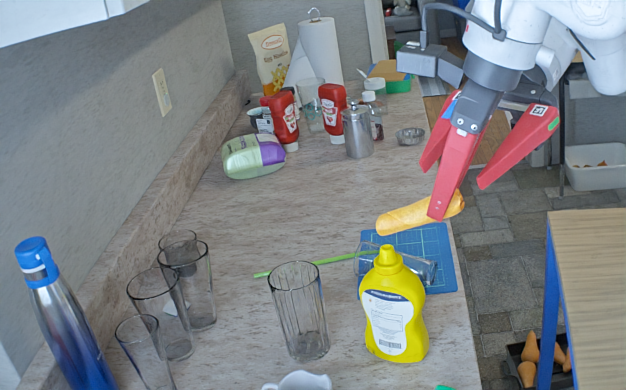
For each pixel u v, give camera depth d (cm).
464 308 97.9
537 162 339.8
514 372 193.2
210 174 166.2
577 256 107.4
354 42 319.6
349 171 153.7
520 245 272.1
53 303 77.0
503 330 222.3
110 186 120.7
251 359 94.7
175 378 92.6
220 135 185.7
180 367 95.0
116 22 128.6
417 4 620.2
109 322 103.9
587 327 89.6
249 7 315.2
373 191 141.6
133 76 136.5
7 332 80.0
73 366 81.0
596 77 78.0
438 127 77.5
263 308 106.9
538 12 50.9
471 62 56.9
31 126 93.1
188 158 155.6
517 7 50.7
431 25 569.9
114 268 108.8
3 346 78.3
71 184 105.1
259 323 103.0
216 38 207.1
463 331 92.7
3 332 79.0
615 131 328.2
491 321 228.4
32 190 92.1
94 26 117.9
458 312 97.2
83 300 98.6
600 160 323.4
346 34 318.0
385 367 88.5
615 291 95.9
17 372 80.5
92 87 116.0
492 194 320.2
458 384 82.5
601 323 89.6
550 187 316.4
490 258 267.2
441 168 61.1
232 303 109.6
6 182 84.8
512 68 54.3
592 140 332.1
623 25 44.4
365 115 155.8
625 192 297.3
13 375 80.4
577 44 76.9
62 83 104.2
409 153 158.0
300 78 197.3
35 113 94.6
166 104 153.3
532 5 50.3
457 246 280.7
